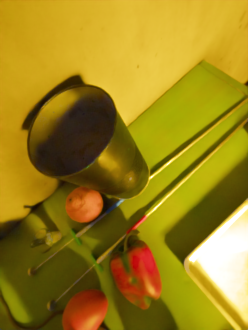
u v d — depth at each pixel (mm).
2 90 158
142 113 368
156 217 304
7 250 375
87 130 246
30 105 188
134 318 276
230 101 316
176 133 331
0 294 349
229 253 258
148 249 248
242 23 350
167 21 221
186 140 322
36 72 166
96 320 251
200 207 288
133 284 226
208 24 281
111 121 228
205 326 248
